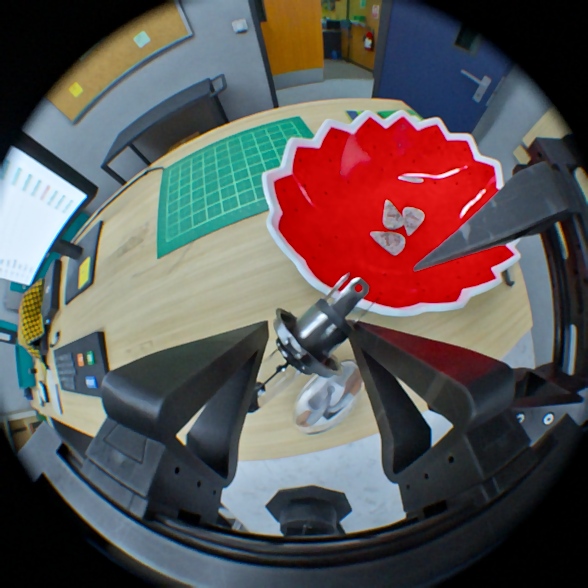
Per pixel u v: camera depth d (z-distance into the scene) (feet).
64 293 0.972
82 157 1.942
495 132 1.282
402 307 0.411
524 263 1.959
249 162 0.865
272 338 0.722
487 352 0.605
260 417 0.676
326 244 0.665
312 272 0.466
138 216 0.920
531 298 1.896
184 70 1.611
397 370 0.168
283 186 0.549
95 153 2.179
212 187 0.860
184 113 2.803
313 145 0.551
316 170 0.626
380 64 2.267
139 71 1.040
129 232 0.908
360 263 0.685
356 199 0.744
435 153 0.597
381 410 0.193
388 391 0.208
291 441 0.648
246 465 1.064
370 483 0.946
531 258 1.733
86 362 0.755
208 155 0.918
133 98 1.587
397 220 0.698
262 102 3.311
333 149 0.599
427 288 0.538
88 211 3.639
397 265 0.680
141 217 0.913
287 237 0.499
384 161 0.683
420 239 0.691
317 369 0.238
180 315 0.775
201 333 0.753
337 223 0.725
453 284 0.489
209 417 0.186
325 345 0.260
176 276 0.808
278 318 0.257
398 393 0.204
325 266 0.578
